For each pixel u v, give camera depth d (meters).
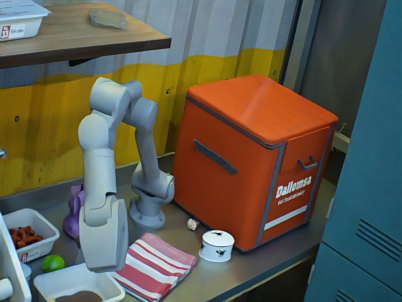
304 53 2.574
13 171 1.833
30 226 1.792
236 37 2.340
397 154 1.836
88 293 1.651
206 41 2.290
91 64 1.915
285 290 2.817
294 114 2.048
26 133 1.823
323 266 2.038
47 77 1.857
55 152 1.974
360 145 1.913
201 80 2.335
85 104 1.952
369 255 1.926
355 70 2.490
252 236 1.956
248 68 2.519
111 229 1.359
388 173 1.861
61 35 1.546
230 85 2.138
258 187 1.901
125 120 1.667
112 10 1.799
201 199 2.039
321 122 2.041
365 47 2.454
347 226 1.968
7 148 1.791
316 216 2.254
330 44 2.556
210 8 2.249
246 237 1.950
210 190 2.011
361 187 1.924
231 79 2.187
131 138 2.183
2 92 1.727
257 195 1.909
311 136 1.989
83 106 1.952
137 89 1.571
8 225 1.767
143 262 1.804
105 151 1.413
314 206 2.312
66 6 1.742
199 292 1.763
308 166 1.979
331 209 2.000
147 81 2.131
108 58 1.947
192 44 2.247
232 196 1.958
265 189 1.913
